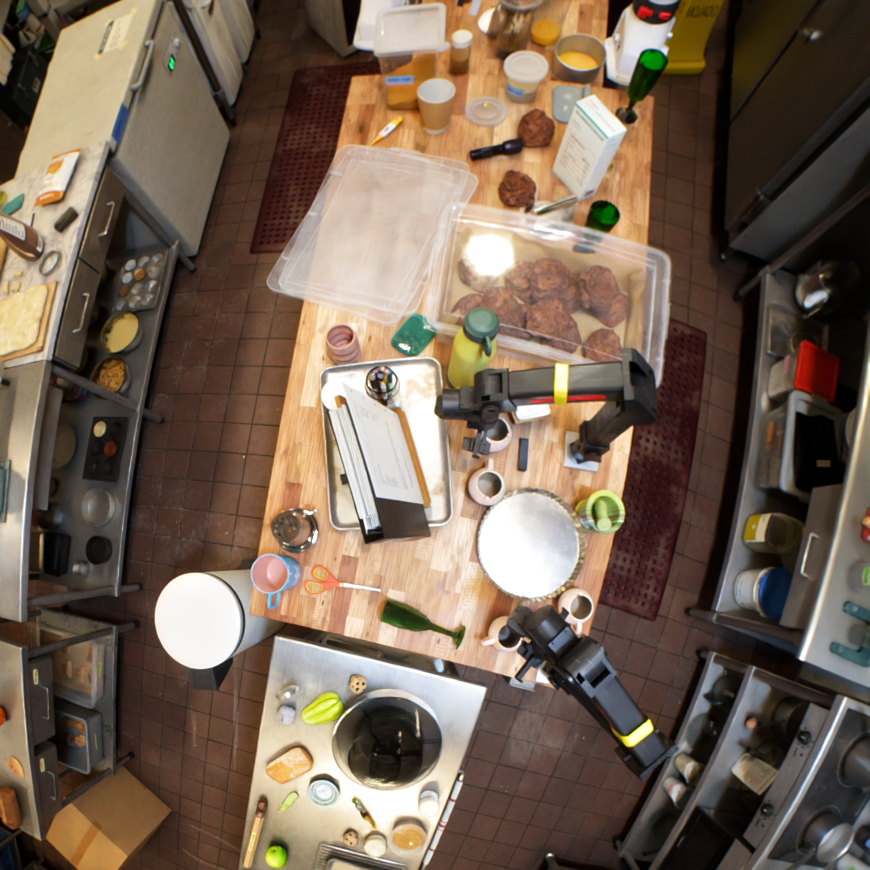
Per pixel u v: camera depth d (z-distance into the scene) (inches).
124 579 88.49
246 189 56.42
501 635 37.78
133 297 59.86
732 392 44.35
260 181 55.18
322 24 35.19
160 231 51.07
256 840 52.08
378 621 41.07
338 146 26.37
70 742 90.90
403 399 34.34
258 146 52.07
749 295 36.88
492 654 38.74
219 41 33.88
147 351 63.54
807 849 30.40
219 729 91.74
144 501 82.28
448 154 24.11
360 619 41.51
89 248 39.92
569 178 21.09
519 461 32.62
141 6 22.63
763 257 30.43
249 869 54.94
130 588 83.23
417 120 23.23
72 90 29.45
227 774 94.42
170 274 58.33
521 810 77.73
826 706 29.66
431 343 32.05
